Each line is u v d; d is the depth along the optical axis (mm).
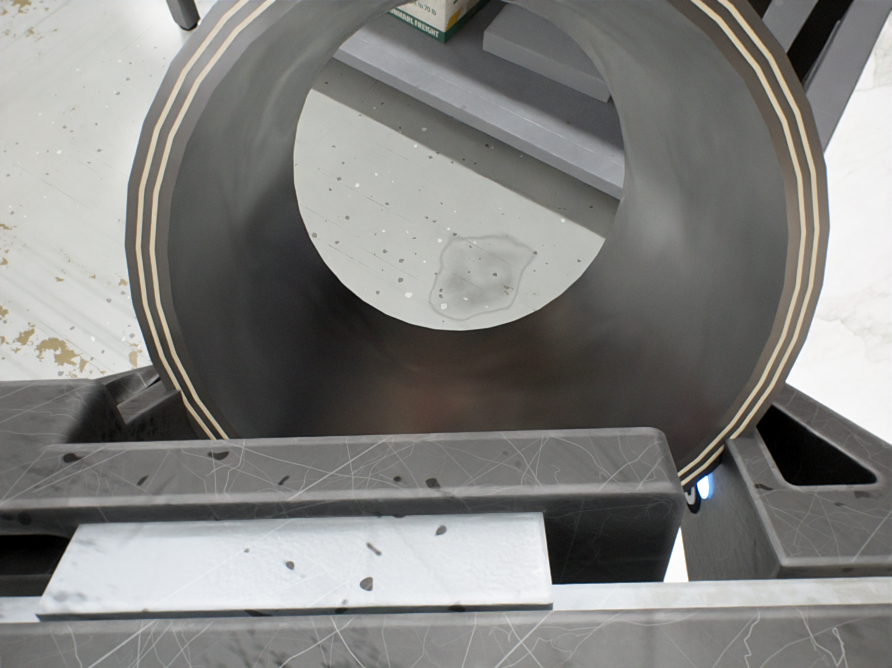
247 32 70
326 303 144
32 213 1442
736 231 95
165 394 84
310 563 53
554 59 1358
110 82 1621
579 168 1301
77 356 1297
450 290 1393
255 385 100
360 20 124
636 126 135
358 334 145
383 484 56
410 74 1393
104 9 1734
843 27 546
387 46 1428
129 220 77
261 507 55
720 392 92
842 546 77
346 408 117
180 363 85
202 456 59
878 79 516
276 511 56
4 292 1354
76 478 58
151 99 1601
